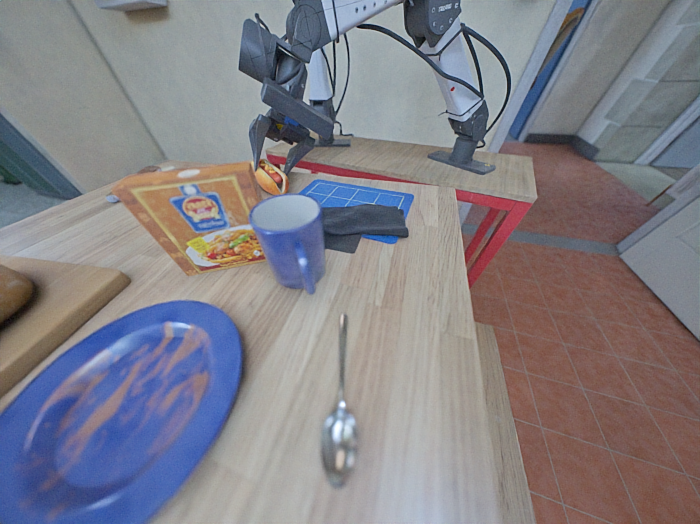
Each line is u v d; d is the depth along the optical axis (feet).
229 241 0.867
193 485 0.477
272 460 0.502
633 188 6.328
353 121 4.118
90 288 0.818
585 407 2.574
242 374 0.642
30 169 6.418
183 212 0.737
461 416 0.549
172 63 4.399
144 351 0.688
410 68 3.342
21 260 0.955
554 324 3.351
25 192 7.744
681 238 3.494
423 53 1.370
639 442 2.333
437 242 1.049
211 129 5.209
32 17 3.826
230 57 3.999
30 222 1.331
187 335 0.711
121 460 0.500
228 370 0.594
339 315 0.775
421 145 2.550
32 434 0.515
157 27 4.022
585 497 2.065
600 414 2.520
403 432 0.530
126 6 3.668
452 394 0.585
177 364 0.654
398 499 0.451
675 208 3.691
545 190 6.439
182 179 0.670
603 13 6.835
